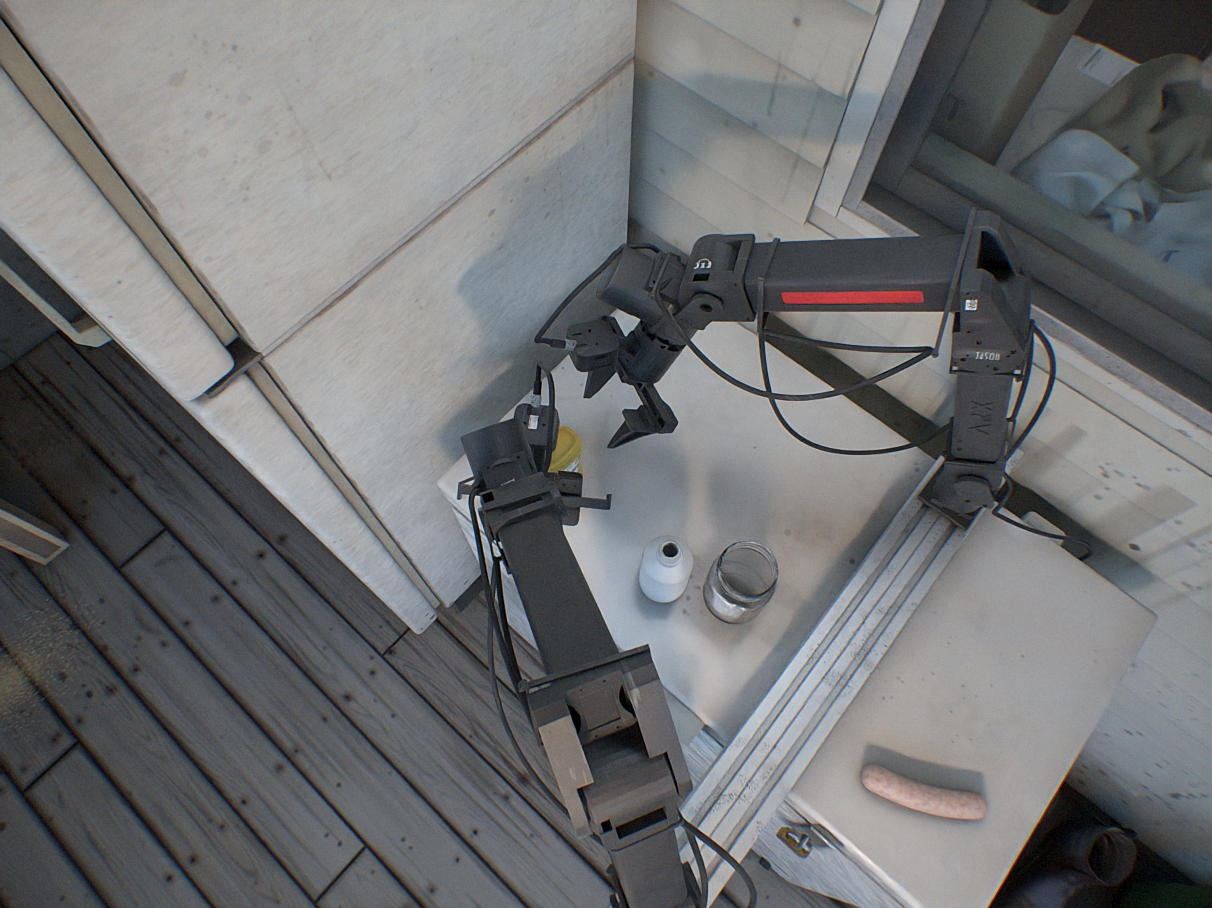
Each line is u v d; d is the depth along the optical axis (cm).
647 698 52.3
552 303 121.4
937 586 101.9
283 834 166.7
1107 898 160.9
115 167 57.0
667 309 78.1
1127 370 87.9
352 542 119.2
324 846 165.7
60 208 54.3
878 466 108.9
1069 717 95.1
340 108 67.5
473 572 172.6
